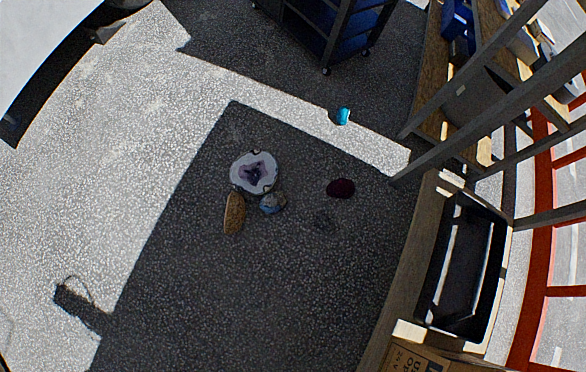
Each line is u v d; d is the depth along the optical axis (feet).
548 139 1.978
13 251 2.340
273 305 2.637
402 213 3.104
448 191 2.537
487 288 2.137
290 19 3.517
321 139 3.263
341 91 3.530
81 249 2.524
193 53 3.463
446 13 3.719
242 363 2.413
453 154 2.089
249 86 3.380
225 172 2.999
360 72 3.690
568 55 0.821
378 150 3.320
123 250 2.600
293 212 2.955
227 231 2.612
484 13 1.970
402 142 3.408
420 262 2.276
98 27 3.064
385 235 2.997
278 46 3.658
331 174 3.140
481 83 2.381
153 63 3.348
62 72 3.166
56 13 1.958
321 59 3.325
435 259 2.186
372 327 2.664
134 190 2.809
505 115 1.428
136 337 2.343
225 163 3.030
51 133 2.866
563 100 1.703
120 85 3.190
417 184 3.249
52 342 2.125
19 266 2.306
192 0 3.835
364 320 2.681
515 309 2.880
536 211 2.979
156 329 2.405
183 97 3.228
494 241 2.334
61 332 2.191
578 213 1.619
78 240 2.547
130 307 2.432
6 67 1.686
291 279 2.739
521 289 2.985
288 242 2.852
